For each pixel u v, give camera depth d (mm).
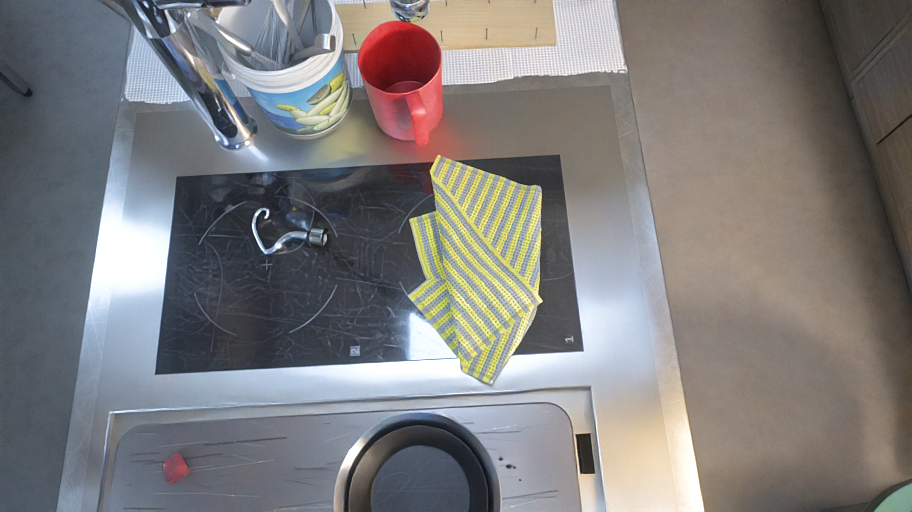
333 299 1088
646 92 2251
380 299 1085
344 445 983
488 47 1251
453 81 1231
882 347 1919
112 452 1026
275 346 1062
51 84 2337
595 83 1222
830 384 1886
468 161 1172
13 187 2194
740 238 2052
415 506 943
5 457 1882
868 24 2008
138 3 836
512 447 975
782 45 2303
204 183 1172
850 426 1843
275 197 1158
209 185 1170
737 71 2271
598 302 1072
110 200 1166
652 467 980
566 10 1281
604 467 982
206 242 1131
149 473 977
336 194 1156
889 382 1883
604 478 976
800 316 1959
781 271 2010
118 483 974
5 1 2478
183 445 990
